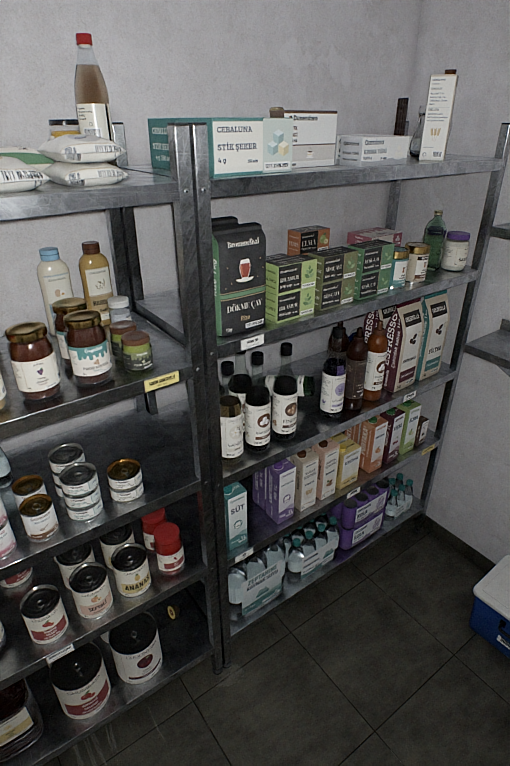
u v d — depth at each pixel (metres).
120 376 1.070
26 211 0.789
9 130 1.105
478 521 2.124
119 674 1.562
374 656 1.818
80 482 1.107
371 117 1.727
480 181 1.681
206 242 1.013
